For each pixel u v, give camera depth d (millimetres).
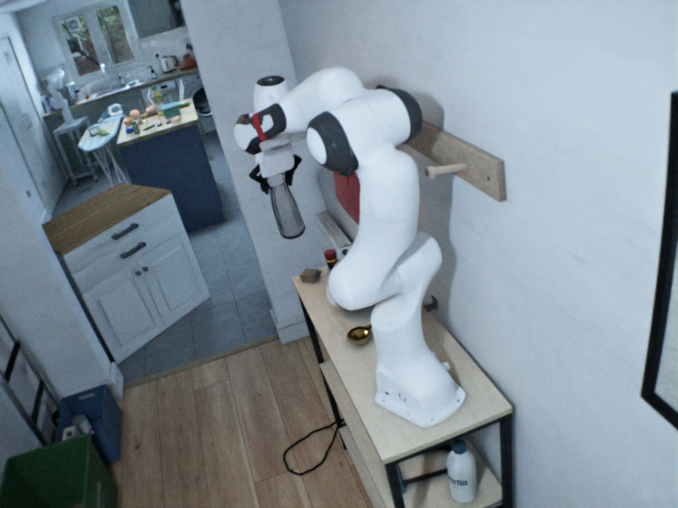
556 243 876
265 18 2284
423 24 1062
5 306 2480
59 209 5965
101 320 3028
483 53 890
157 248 3245
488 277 1180
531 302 1025
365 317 1617
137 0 6573
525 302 1049
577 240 815
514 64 816
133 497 2274
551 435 1112
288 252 2819
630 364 775
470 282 1287
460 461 1360
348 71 1002
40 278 2479
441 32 1003
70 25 6754
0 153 2215
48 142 6508
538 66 759
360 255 1089
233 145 2494
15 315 2516
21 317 2530
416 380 1228
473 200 1127
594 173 723
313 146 949
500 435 1282
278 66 2395
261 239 2743
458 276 1349
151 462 2442
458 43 958
